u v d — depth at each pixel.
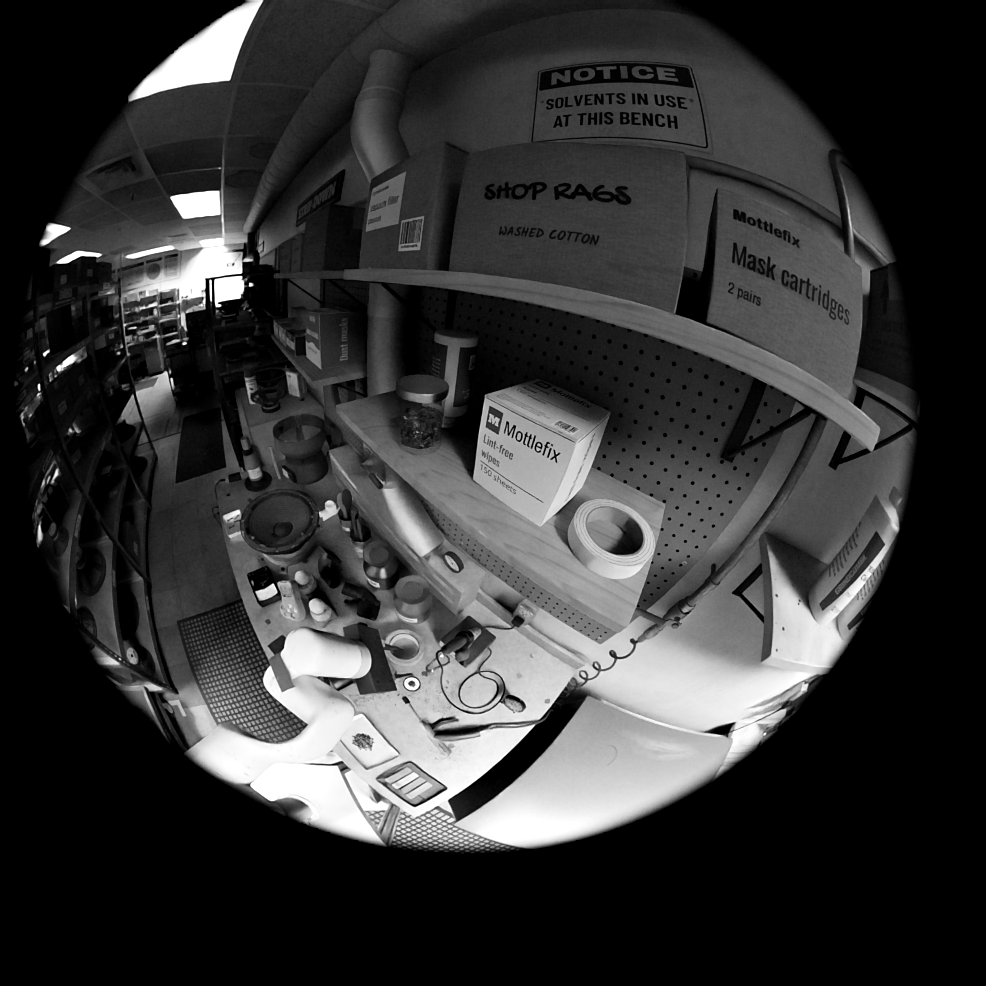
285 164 0.757
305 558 0.770
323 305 1.065
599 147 0.143
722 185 0.190
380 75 0.266
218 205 1.690
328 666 0.214
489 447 0.328
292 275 0.668
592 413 0.307
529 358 0.467
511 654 0.581
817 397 0.071
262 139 0.827
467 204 0.234
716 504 0.282
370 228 0.368
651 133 0.223
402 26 0.157
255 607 0.536
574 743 0.266
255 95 0.410
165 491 1.493
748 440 0.241
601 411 0.317
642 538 0.256
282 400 1.354
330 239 0.506
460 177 0.266
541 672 0.519
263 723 0.394
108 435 0.801
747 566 0.250
